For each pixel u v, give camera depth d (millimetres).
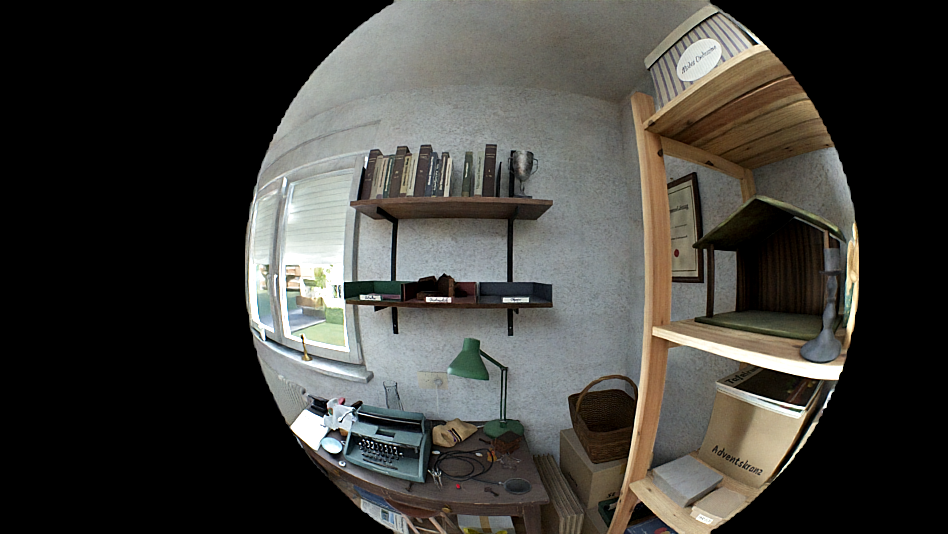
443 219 1179
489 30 785
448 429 886
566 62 1061
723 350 308
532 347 1266
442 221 1178
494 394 1215
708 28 244
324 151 1010
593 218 1354
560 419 1291
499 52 960
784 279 420
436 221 1171
